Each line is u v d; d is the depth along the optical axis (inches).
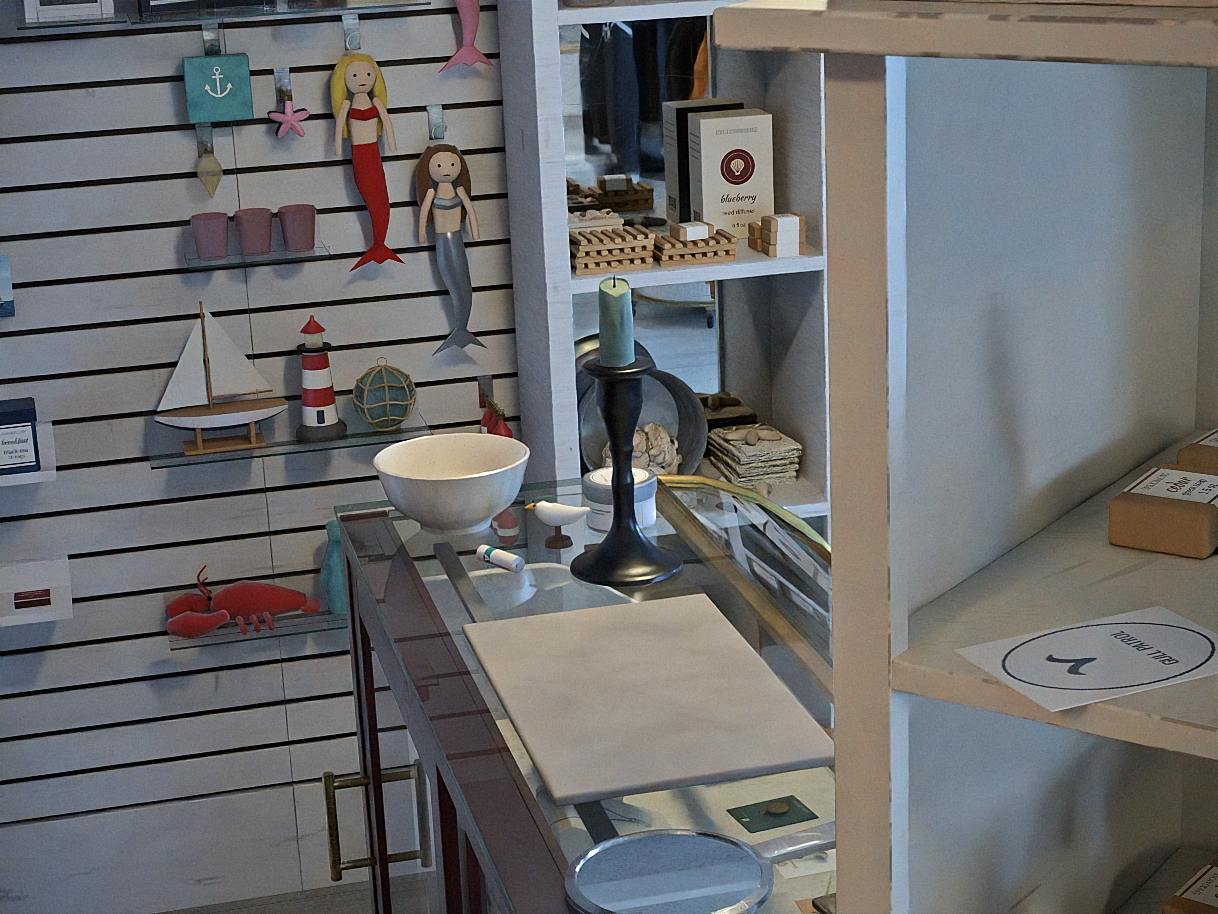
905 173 29.53
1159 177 38.27
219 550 145.25
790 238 136.65
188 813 149.68
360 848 153.50
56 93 134.94
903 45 27.15
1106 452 38.01
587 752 58.93
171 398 138.61
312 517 146.21
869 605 31.04
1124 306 37.79
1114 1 26.66
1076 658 30.79
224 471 143.90
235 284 140.79
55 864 148.33
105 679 145.71
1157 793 42.31
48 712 145.36
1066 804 38.70
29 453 136.03
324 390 139.99
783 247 136.67
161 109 136.73
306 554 146.79
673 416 148.70
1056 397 36.01
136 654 145.77
